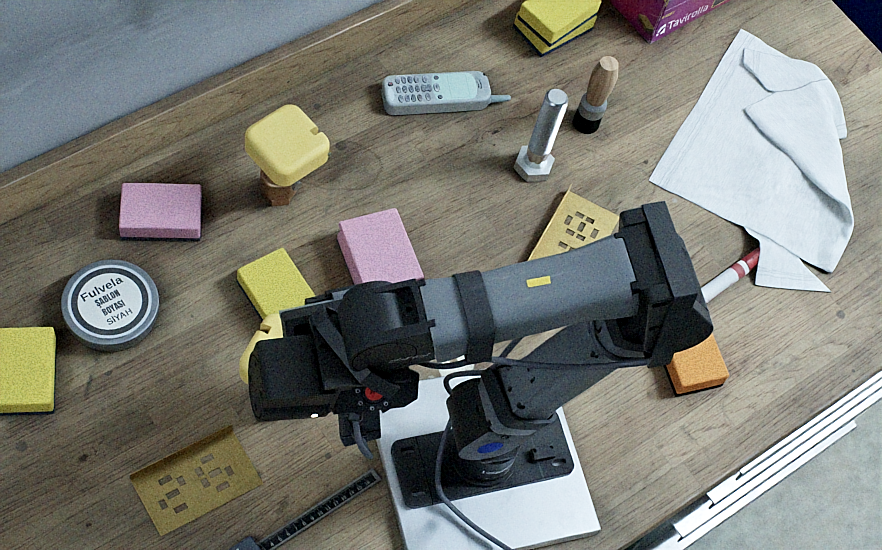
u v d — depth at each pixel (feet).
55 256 4.908
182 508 4.535
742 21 5.932
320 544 4.547
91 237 4.966
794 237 5.405
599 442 4.874
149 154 5.170
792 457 6.213
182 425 4.674
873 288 5.363
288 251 5.058
